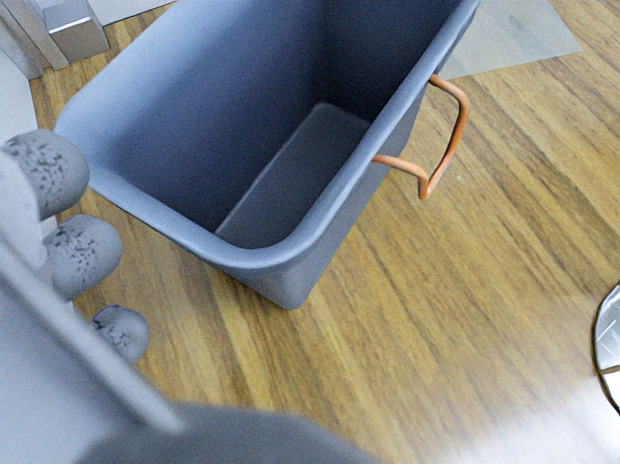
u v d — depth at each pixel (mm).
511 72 366
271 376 271
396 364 269
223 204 306
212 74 242
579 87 353
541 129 338
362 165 167
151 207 171
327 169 332
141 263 313
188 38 223
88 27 390
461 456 244
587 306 276
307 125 352
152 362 281
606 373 250
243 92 270
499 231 303
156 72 215
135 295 302
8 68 371
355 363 271
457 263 295
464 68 372
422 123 349
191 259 311
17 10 354
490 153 332
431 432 251
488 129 342
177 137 239
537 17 392
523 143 334
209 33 230
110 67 203
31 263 51
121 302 301
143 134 220
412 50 276
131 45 208
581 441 243
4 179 51
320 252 262
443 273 292
